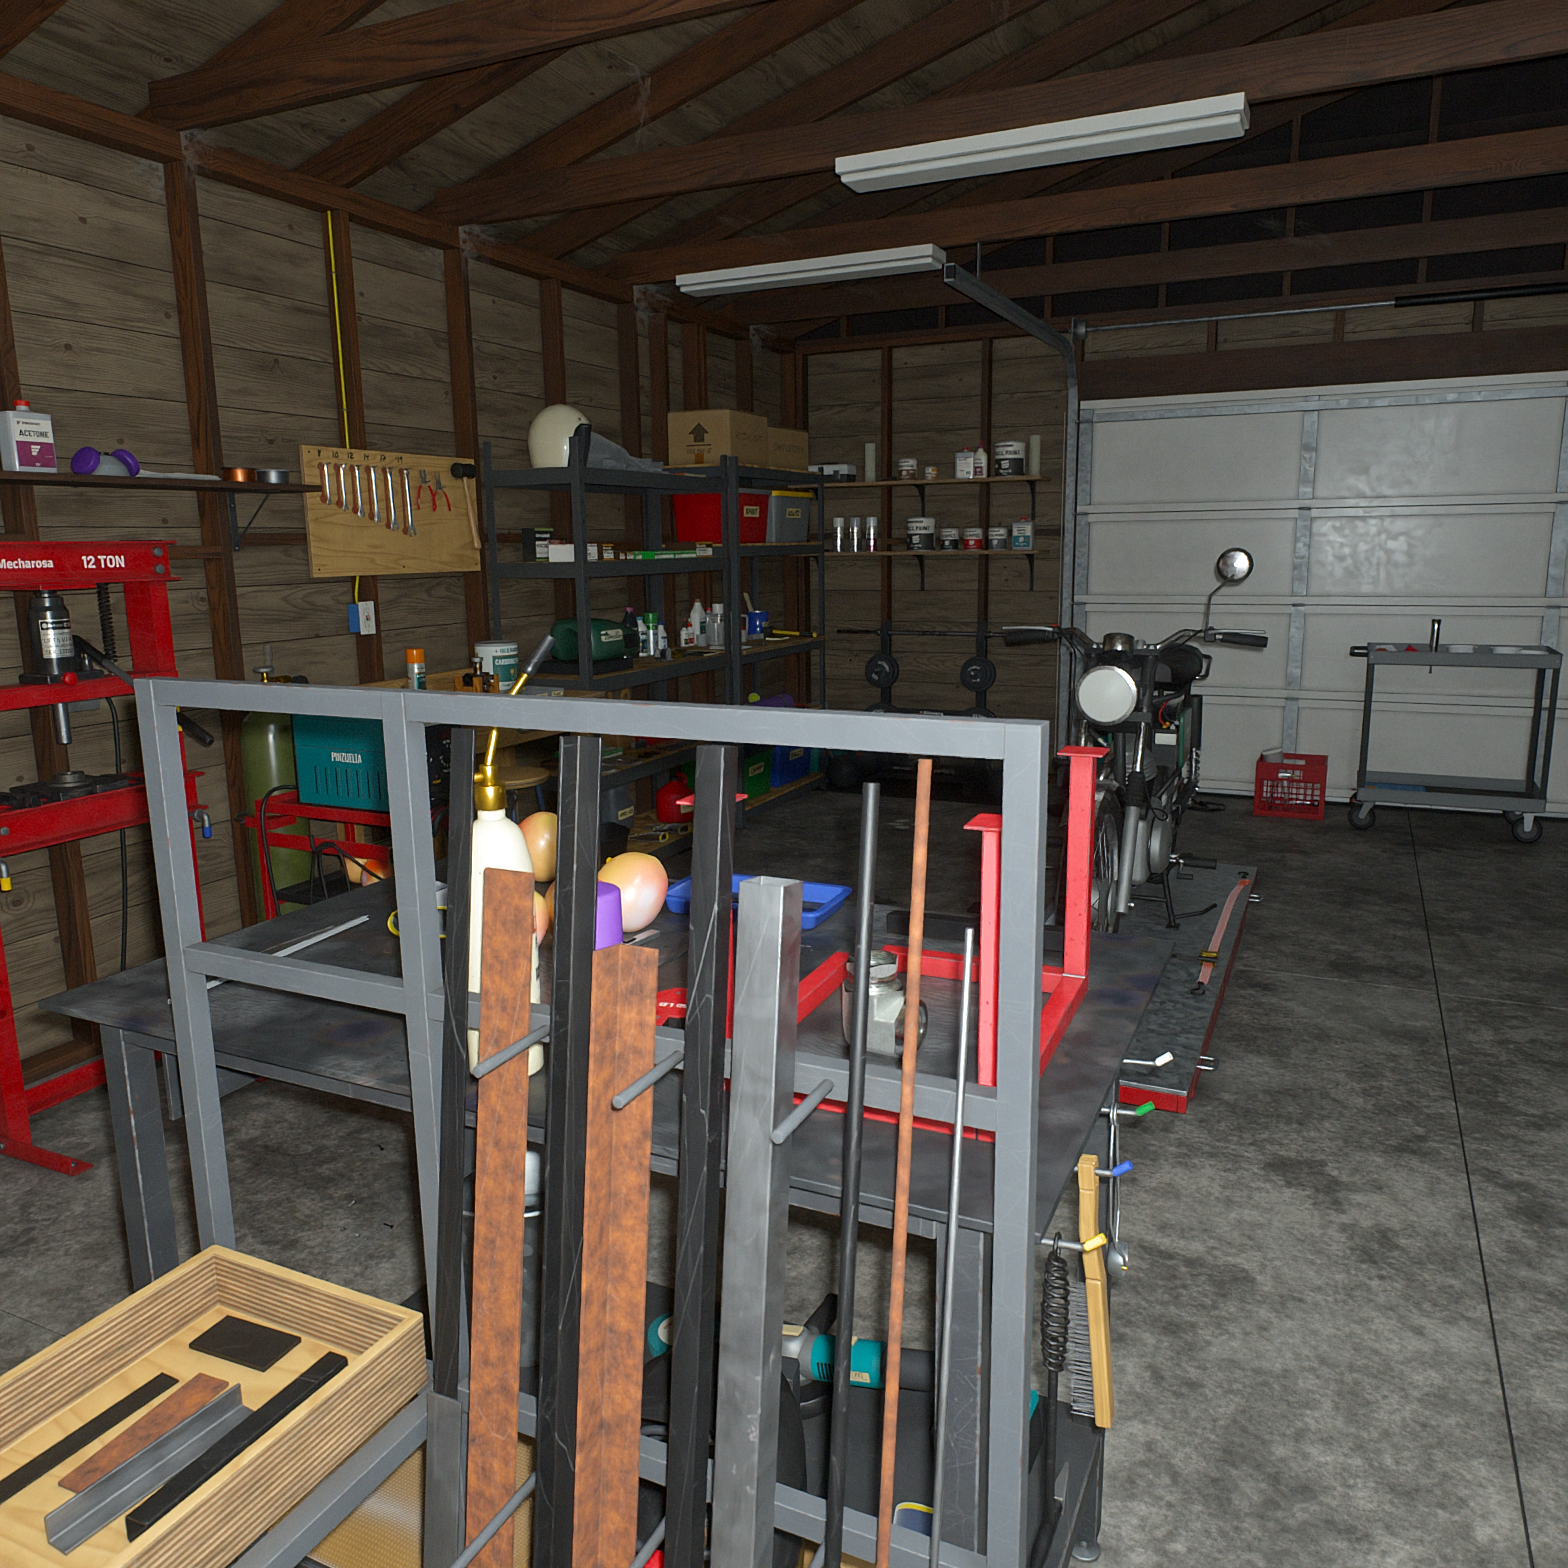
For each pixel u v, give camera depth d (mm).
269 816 3634
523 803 5315
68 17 3171
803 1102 886
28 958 3342
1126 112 3430
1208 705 6617
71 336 3330
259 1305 1250
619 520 5847
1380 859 5330
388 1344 1119
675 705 928
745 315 6705
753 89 4535
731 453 5794
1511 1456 1880
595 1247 993
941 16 4328
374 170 4068
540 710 979
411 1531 1468
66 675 2870
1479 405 5830
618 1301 1011
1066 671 6843
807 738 880
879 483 6938
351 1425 1082
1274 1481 1837
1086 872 1359
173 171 3524
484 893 1051
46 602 2884
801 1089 936
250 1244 2504
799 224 5944
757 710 894
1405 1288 2301
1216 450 6369
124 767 3565
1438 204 5846
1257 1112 3011
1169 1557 1703
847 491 7408
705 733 916
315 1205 2649
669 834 5563
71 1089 3067
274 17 3354
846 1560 1443
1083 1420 1660
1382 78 3217
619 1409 1015
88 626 3433
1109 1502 1801
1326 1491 1816
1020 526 6738
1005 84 4847
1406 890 4862
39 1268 2431
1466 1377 2056
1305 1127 2932
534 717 983
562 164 4409
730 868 944
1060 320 6608
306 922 1712
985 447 6908
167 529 3639
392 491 4282
